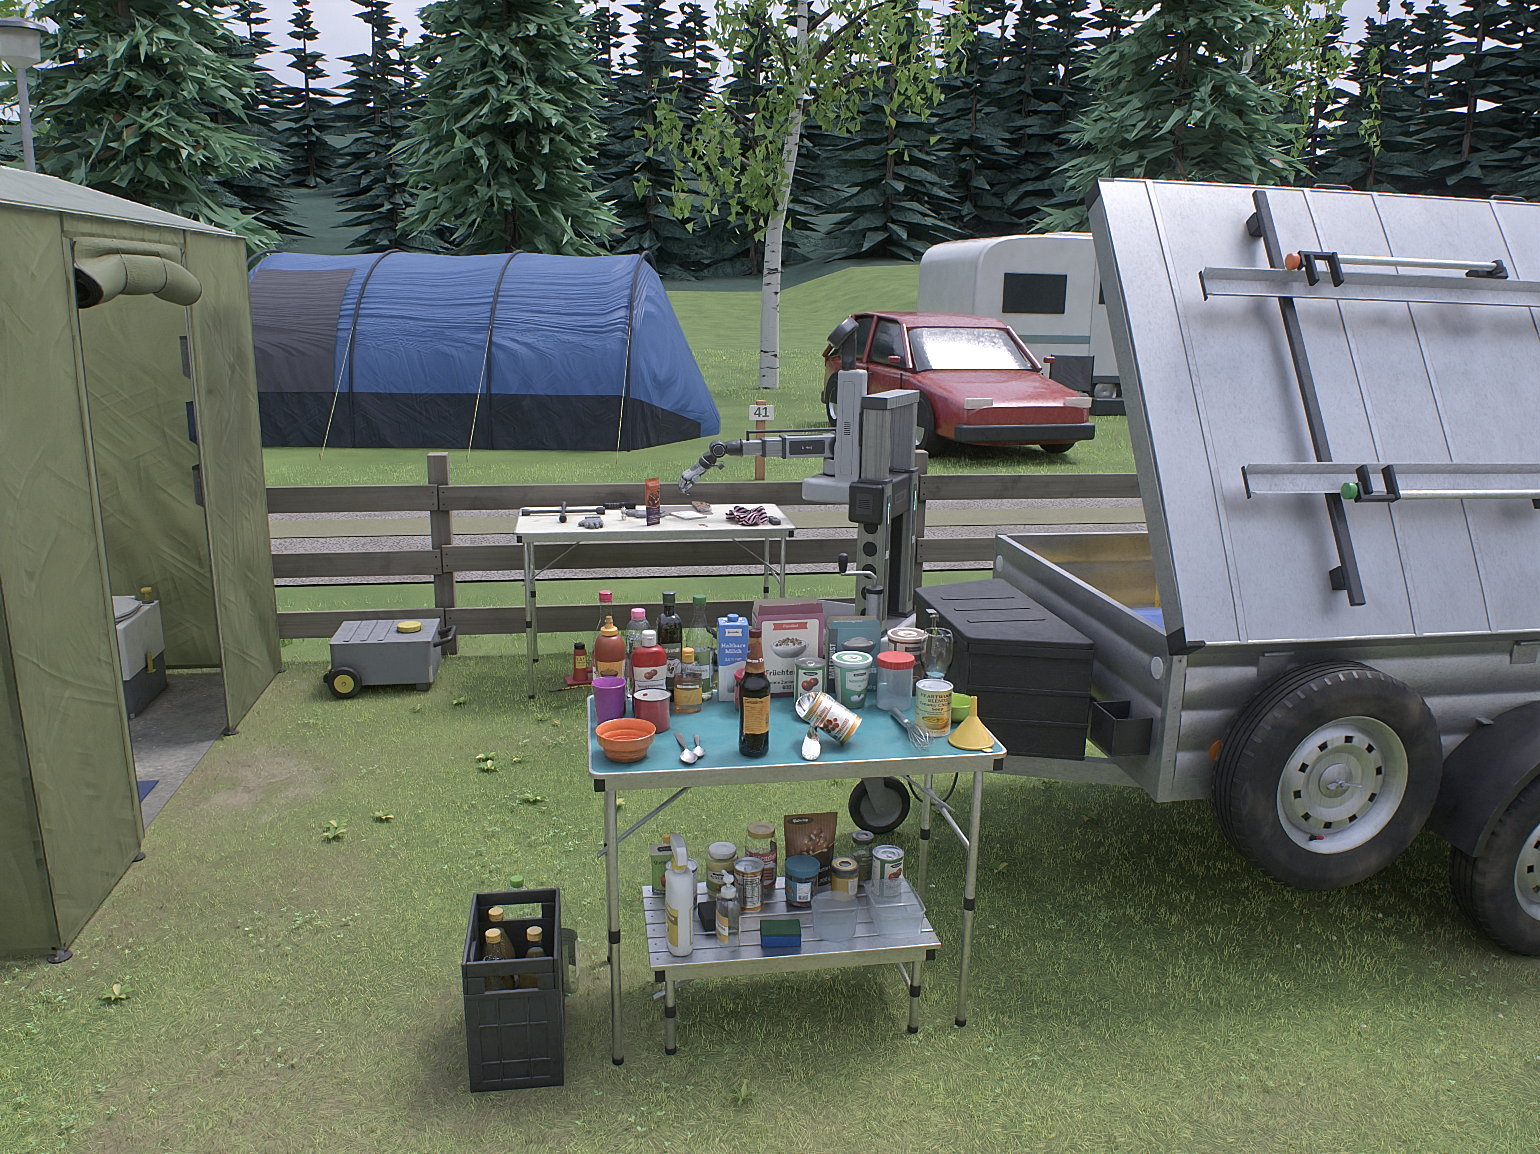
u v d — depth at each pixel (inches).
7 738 105.80
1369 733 108.18
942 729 100.06
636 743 92.47
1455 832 111.09
